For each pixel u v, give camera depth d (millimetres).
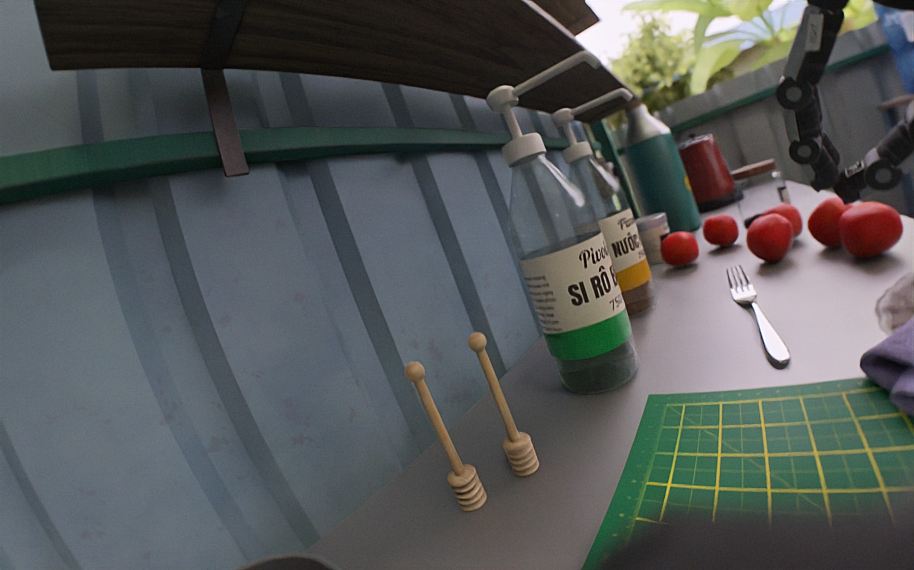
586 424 236
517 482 203
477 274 563
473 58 482
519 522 168
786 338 210
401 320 431
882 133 672
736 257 427
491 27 410
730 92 970
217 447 264
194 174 288
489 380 209
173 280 274
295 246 353
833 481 95
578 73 671
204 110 304
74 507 157
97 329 205
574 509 163
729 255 449
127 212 253
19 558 125
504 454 240
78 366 188
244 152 303
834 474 98
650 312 388
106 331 210
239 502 261
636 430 205
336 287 400
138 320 237
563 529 152
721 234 478
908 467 76
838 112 762
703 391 208
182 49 242
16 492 140
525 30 441
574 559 131
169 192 270
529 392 323
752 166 485
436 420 194
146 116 267
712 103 1037
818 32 122
